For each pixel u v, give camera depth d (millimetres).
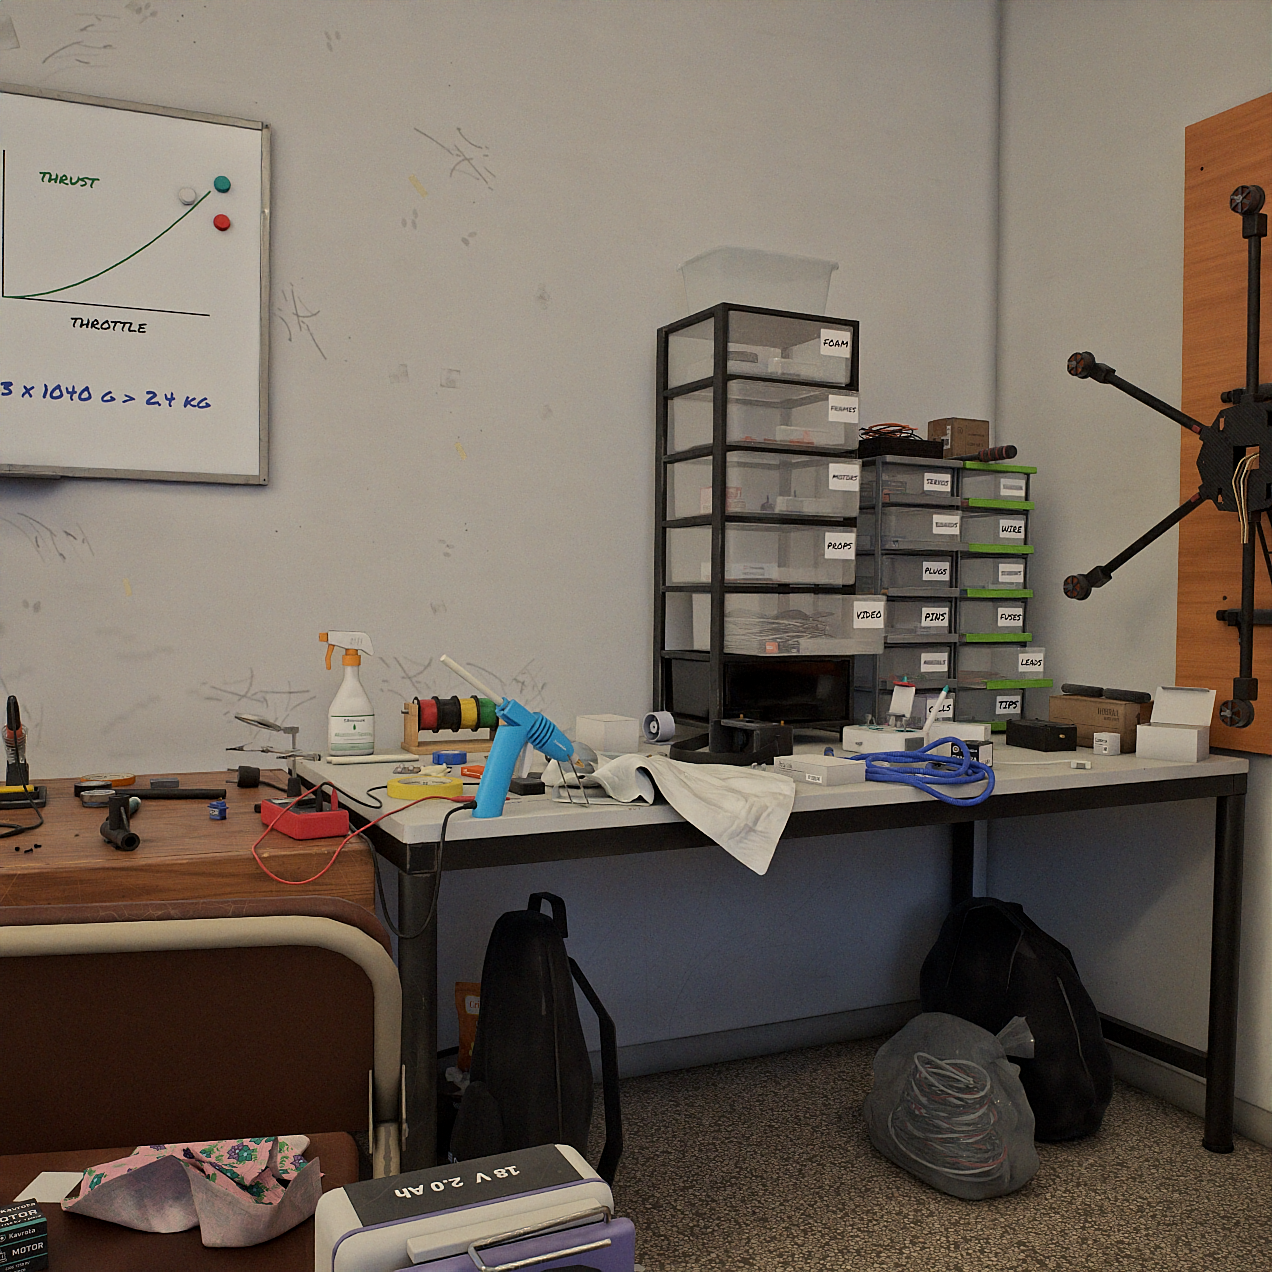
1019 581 2720
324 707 2362
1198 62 2457
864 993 2916
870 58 2834
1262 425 2110
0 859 1458
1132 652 2632
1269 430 2097
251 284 2265
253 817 1760
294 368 2316
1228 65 2392
